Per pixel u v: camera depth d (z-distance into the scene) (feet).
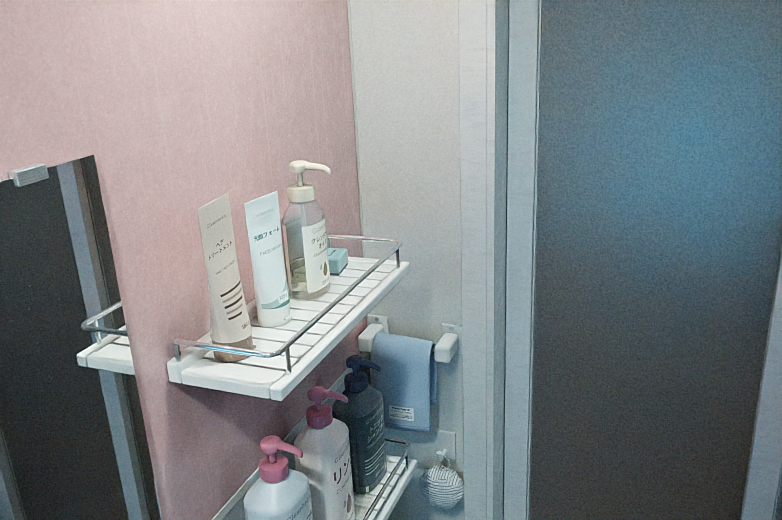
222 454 2.857
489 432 3.953
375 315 4.079
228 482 2.916
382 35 3.536
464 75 3.350
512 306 3.918
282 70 3.026
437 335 3.993
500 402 4.051
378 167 3.781
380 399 3.497
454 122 3.552
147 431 2.423
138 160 2.269
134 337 2.323
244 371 2.472
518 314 3.922
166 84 2.360
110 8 2.105
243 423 2.983
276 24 2.951
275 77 2.980
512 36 3.447
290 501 2.730
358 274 3.284
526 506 4.332
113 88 2.143
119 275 2.235
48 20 1.906
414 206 3.781
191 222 2.545
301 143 3.232
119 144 2.186
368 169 3.805
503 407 4.142
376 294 3.036
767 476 3.619
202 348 2.413
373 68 3.609
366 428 3.407
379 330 4.014
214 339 2.518
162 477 2.518
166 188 2.405
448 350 3.764
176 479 2.594
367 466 3.475
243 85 2.770
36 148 1.906
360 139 3.764
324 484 3.071
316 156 3.376
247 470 3.045
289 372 2.413
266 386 2.353
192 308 2.594
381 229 3.897
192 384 2.465
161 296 2.429
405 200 3.788
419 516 4.474
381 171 3.782
